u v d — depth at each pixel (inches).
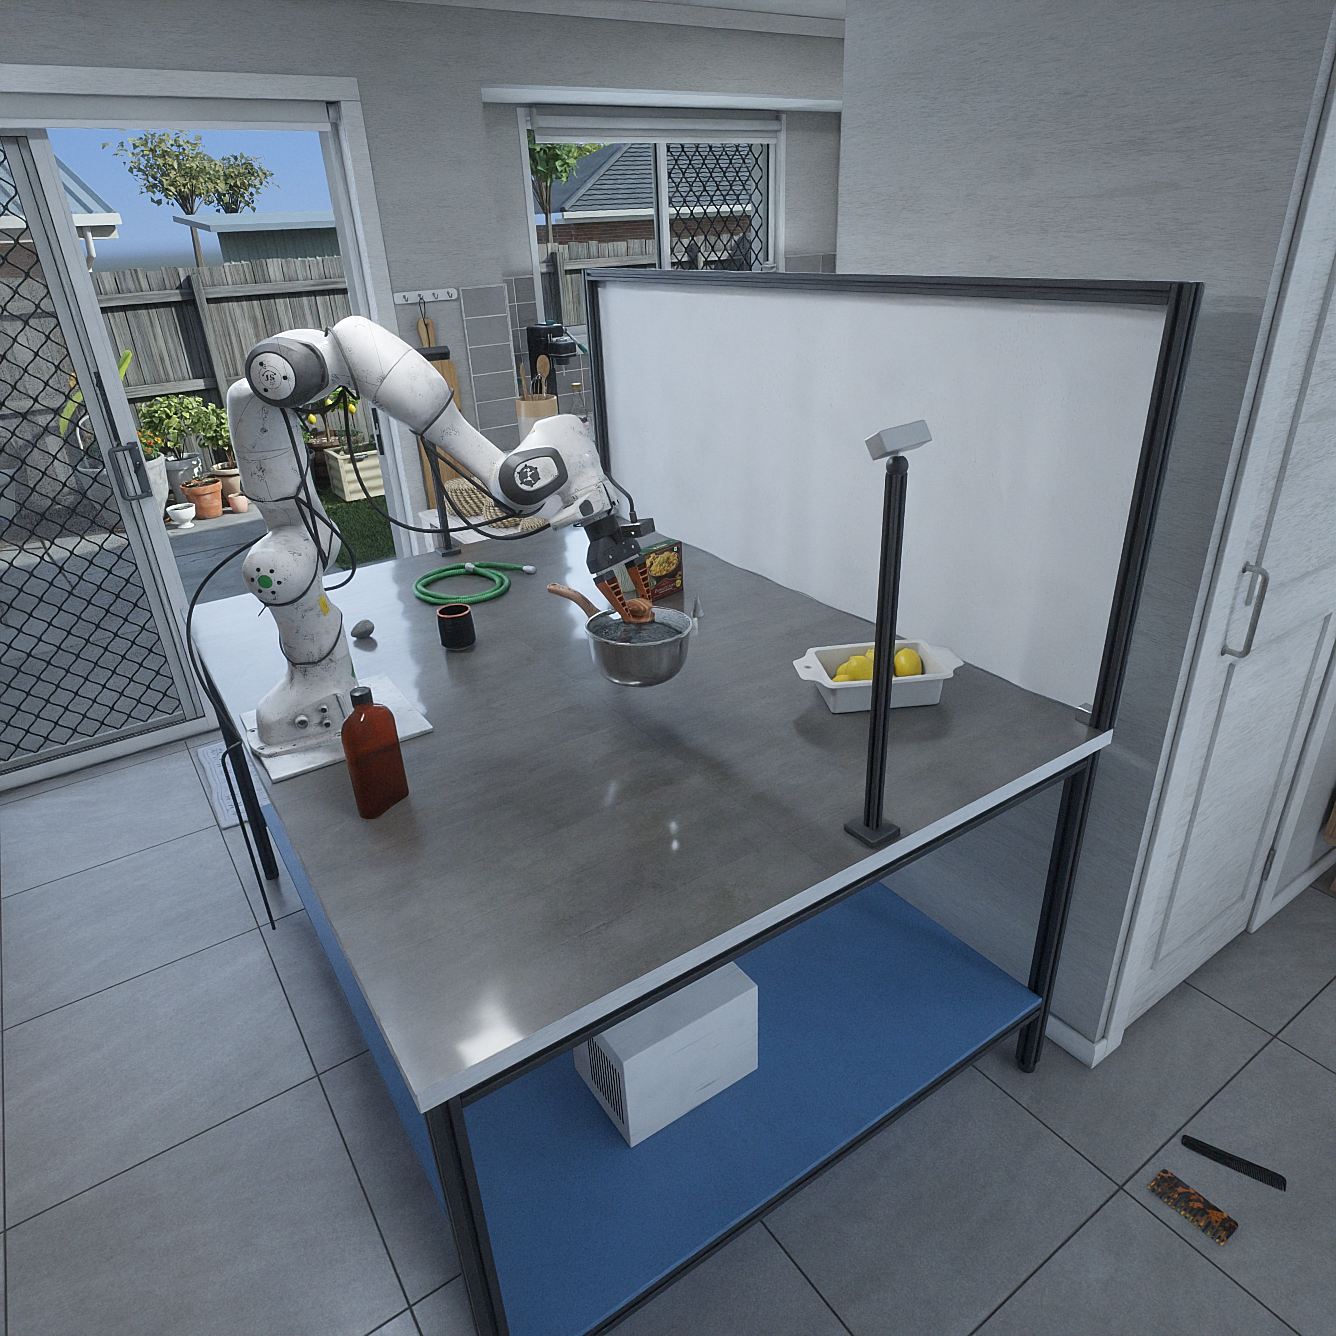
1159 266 55.28
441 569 97.43
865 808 52.87
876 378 72.65
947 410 67.54
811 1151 62.19
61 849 112.75
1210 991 84.66
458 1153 42.11
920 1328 60.21
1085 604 62.63
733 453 90.96
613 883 50.43
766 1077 67.71
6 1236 68.60
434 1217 68.46
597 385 107.67
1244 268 51.55
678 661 60.80
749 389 86.20
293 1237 67.56
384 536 226.31
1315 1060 77.45
